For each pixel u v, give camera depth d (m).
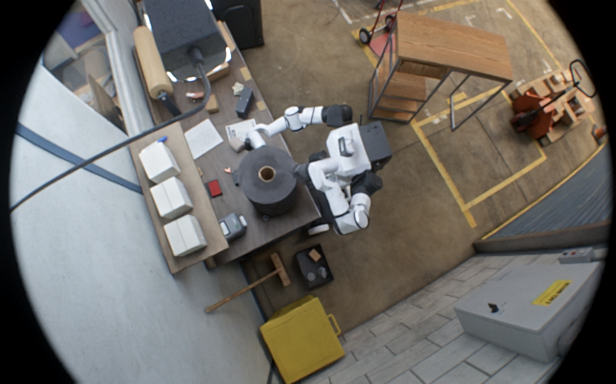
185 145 1.173
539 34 3.501
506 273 1.460
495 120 3.035
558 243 1.667
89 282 0.597
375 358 1.672
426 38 2.040
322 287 2.486
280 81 2.984
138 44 1.646
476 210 2.750
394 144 2.875
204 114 1.863
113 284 0.687
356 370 1.635
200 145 1.802
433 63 2.000
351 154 1.233
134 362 0.614
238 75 1.953
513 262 1.936
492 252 2.416
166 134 1.180
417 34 2.044
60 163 0.660
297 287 2.474
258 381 1.418
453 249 2.638
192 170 1.147
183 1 0.344
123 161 1.069
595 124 3.156
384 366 1.521
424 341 1.569
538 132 2.876
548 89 2.881
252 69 3.004
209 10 0.350
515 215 2.699
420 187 2.775
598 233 1.319
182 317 0.983
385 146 1.311
